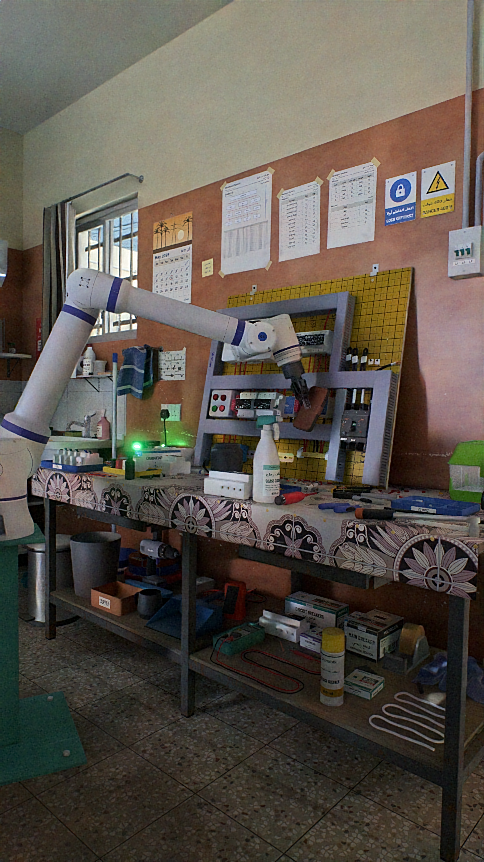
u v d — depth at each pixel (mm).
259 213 2478
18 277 3901
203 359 2731
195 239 2754
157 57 2922
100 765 1605
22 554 3560
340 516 1443
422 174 1974
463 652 1247
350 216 2173
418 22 1975
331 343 2139
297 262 2347
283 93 2379
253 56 2486
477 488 1787
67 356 1835
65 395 3566
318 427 2067
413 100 1994
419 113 1981
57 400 1863
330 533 1420
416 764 1323
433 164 1951
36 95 3378
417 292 1999
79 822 1382
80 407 3453
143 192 3017
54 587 2460
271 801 1470
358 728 1438
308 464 2141
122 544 3197
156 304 1758
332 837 1348
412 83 1995
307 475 2135
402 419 2046
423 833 1364
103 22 2717
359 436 1939
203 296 2724
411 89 1998
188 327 1798
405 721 1473
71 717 1828
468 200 1841
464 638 1248
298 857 1285
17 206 3875
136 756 1650
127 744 1708
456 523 1376
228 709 1918
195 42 2731
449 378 1928
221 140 2626
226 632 1942
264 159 2455
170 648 1914
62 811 1419
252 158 2501
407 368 2030
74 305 1828
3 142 3783
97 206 3305
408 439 2032
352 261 2173
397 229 2045
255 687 1660
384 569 1321
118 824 1378
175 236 2846
